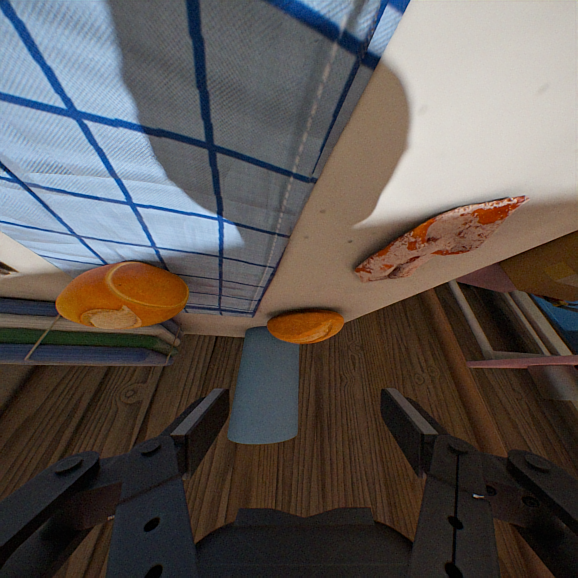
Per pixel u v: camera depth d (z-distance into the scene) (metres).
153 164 0.089
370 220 0.125
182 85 0.065
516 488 0.055
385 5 0.051
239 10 0.052
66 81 0.064
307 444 0.518
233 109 0.071
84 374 0.432
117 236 0.135
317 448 0.527
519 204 0.104
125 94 0.067
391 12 0.053
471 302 1.243
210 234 0.134
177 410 0.458
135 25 0.054
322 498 0.476
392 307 0.944
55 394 0.403
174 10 0.052
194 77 0.064
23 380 0.396
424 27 0.056
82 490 0.054
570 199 0.111
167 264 0.169
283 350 0.364
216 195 0.105
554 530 0.053
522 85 0.067
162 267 0.174
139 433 0.421
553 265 0.610
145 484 0.052
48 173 0.093
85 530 0.056
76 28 0.055
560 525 0.053
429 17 0.054
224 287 0.213
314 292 0.232
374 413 0.636
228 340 0.585
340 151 0.087
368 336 0.790
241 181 0.097
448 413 0.740
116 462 0.063
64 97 0.068
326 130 0.077
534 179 0.099
